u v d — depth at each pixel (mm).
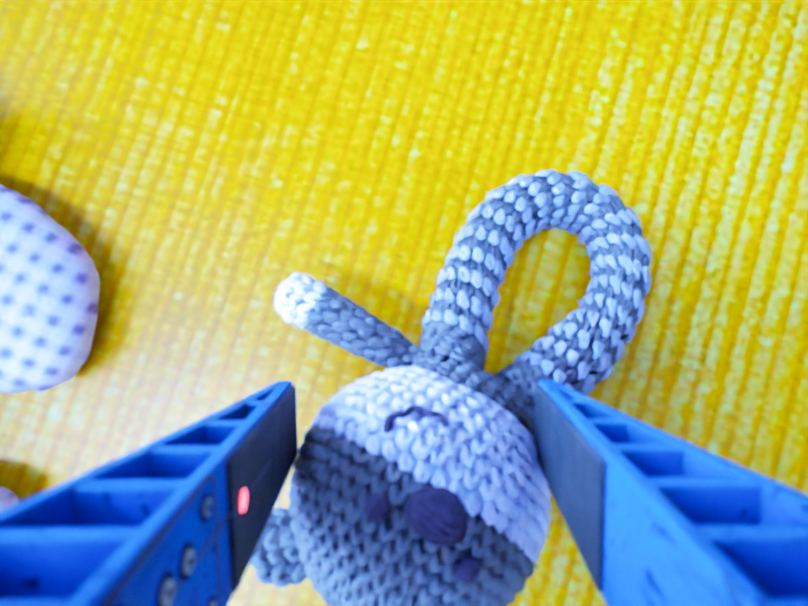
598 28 220
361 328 169
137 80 211
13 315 172
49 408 197
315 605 192
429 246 208
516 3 220
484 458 139
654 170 214
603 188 194
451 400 145
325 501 137
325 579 143
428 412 140
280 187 208
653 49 219
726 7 222
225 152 209
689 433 203
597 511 103
